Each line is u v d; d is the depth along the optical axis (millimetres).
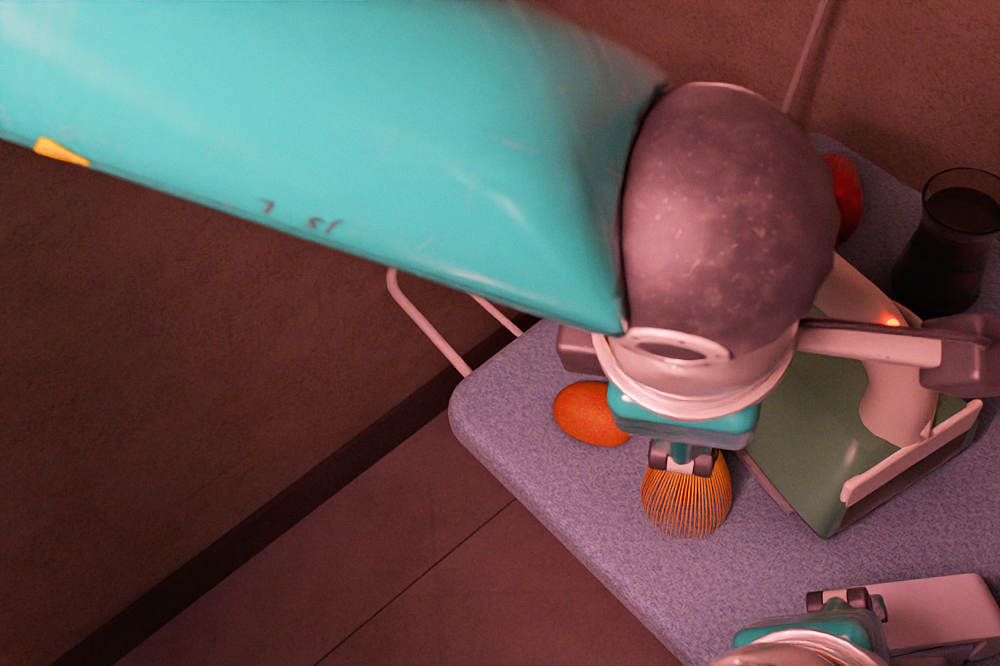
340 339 1563
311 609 1673
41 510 1374
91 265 1198
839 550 733
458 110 255
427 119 253
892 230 873
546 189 268
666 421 412
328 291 1482
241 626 1666
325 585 1692
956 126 1073
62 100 237
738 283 290
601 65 282
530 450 786
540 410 804
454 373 1797
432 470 1787
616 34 1383
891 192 894
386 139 252
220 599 1691
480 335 1806
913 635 652
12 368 1213
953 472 759
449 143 256
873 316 658
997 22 981
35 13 226
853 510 710
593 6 1388
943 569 723
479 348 1813
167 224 1232
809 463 708
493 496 1755
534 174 266
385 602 1671
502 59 261
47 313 1198
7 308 1161
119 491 1447
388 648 1633
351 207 261
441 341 865
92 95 236
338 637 1647
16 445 1283
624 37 1374
